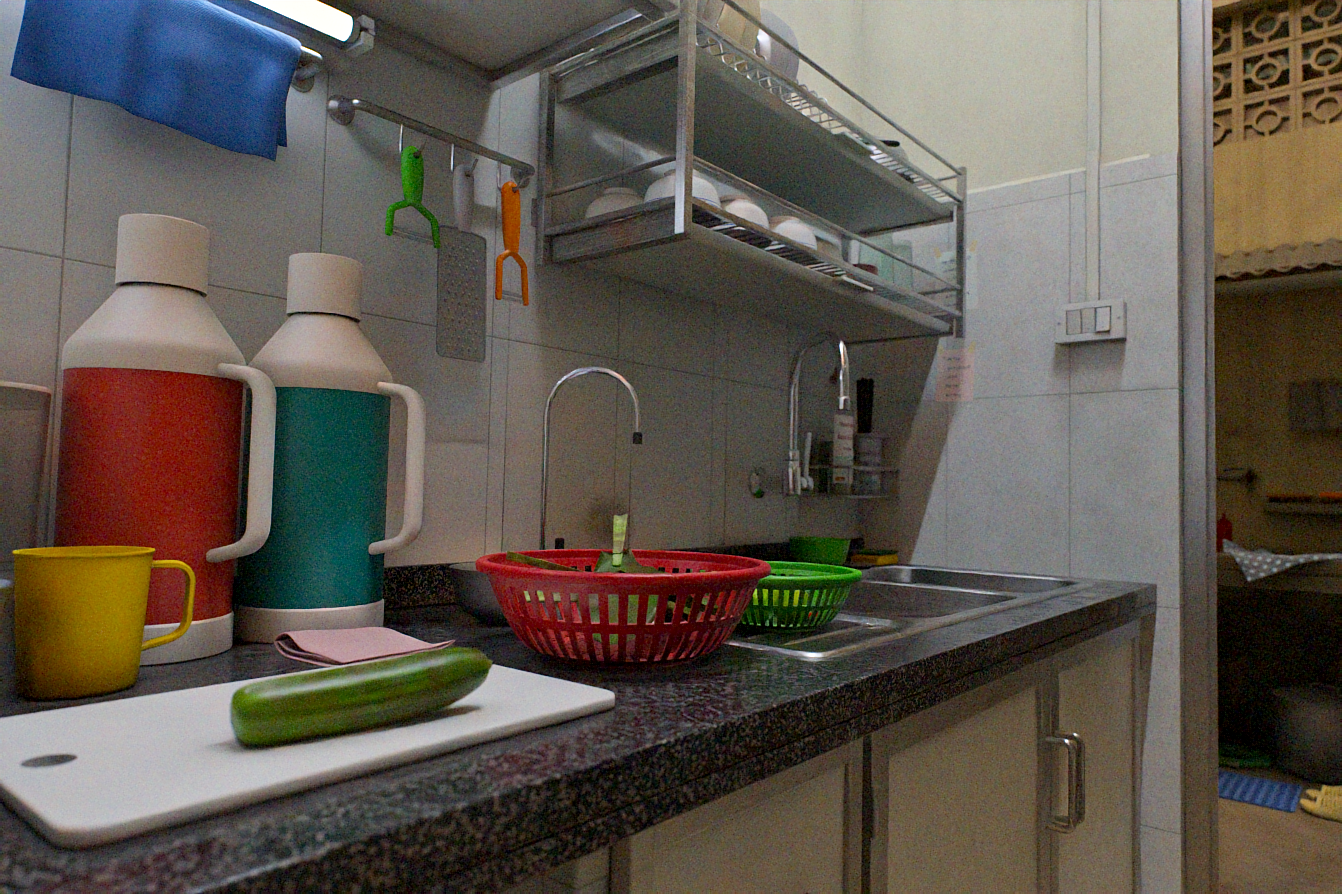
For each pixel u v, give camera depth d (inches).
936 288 74.83
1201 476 62.81
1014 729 42.91
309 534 32.67
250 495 29.46
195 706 21.92
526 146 49.23
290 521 32.55
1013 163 71.64
